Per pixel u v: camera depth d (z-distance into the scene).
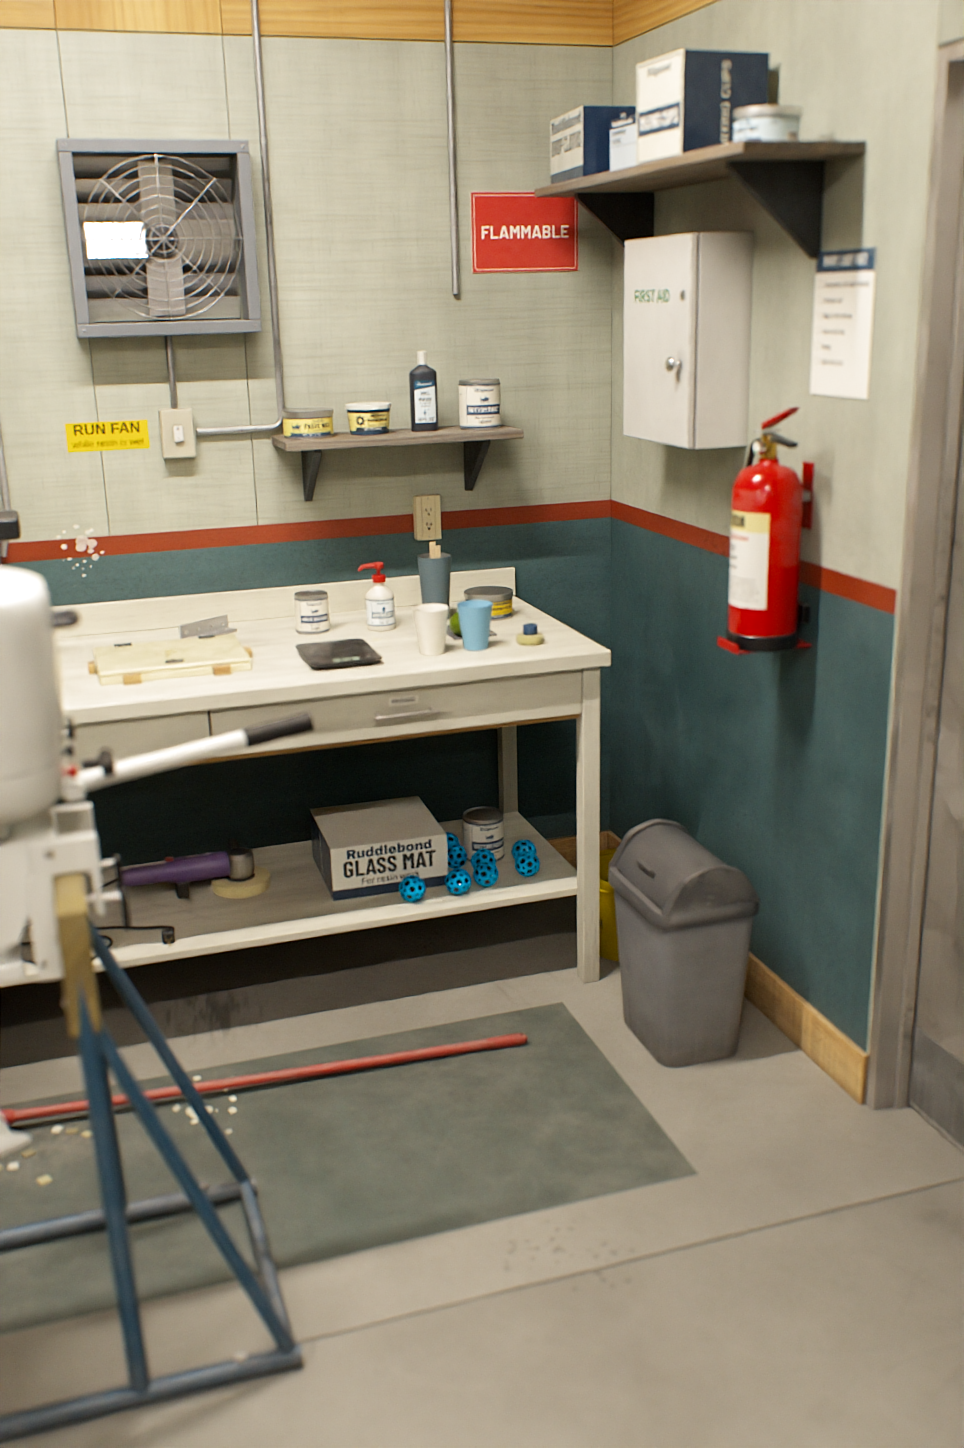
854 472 2.730
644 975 3.129
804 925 3.128
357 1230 2.603
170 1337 2.346
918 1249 2.513
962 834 2.659
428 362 3.634
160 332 3.312
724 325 3.029
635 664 3.872
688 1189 2.698
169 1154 2.112
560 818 4.139
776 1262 2.489
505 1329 2.344
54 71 3.178
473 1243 2.560
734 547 2.885
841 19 2.600
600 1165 2.779
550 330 3.712
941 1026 2.801
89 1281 2.486
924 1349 2.276
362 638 3.431
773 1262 2.489
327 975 3.593
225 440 3.528
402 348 3.602
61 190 3.197
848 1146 2.820
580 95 3.563
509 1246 2.549
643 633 3.795
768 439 2.823
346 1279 2.474
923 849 2.770
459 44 3.437
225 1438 2.134
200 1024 3.365
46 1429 2.150
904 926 2.826
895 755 2.707
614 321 3.743
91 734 2.948
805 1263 2.485
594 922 3.472
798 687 3.032
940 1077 2.823
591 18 3.518
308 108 3.369
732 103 2.795
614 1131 2.891
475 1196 2.693
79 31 3.171
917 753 2.714
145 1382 2.184
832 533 2.831
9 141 3.189
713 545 3.340
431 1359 2.282
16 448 3.378
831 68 2.649
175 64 3.252
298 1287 2.457
